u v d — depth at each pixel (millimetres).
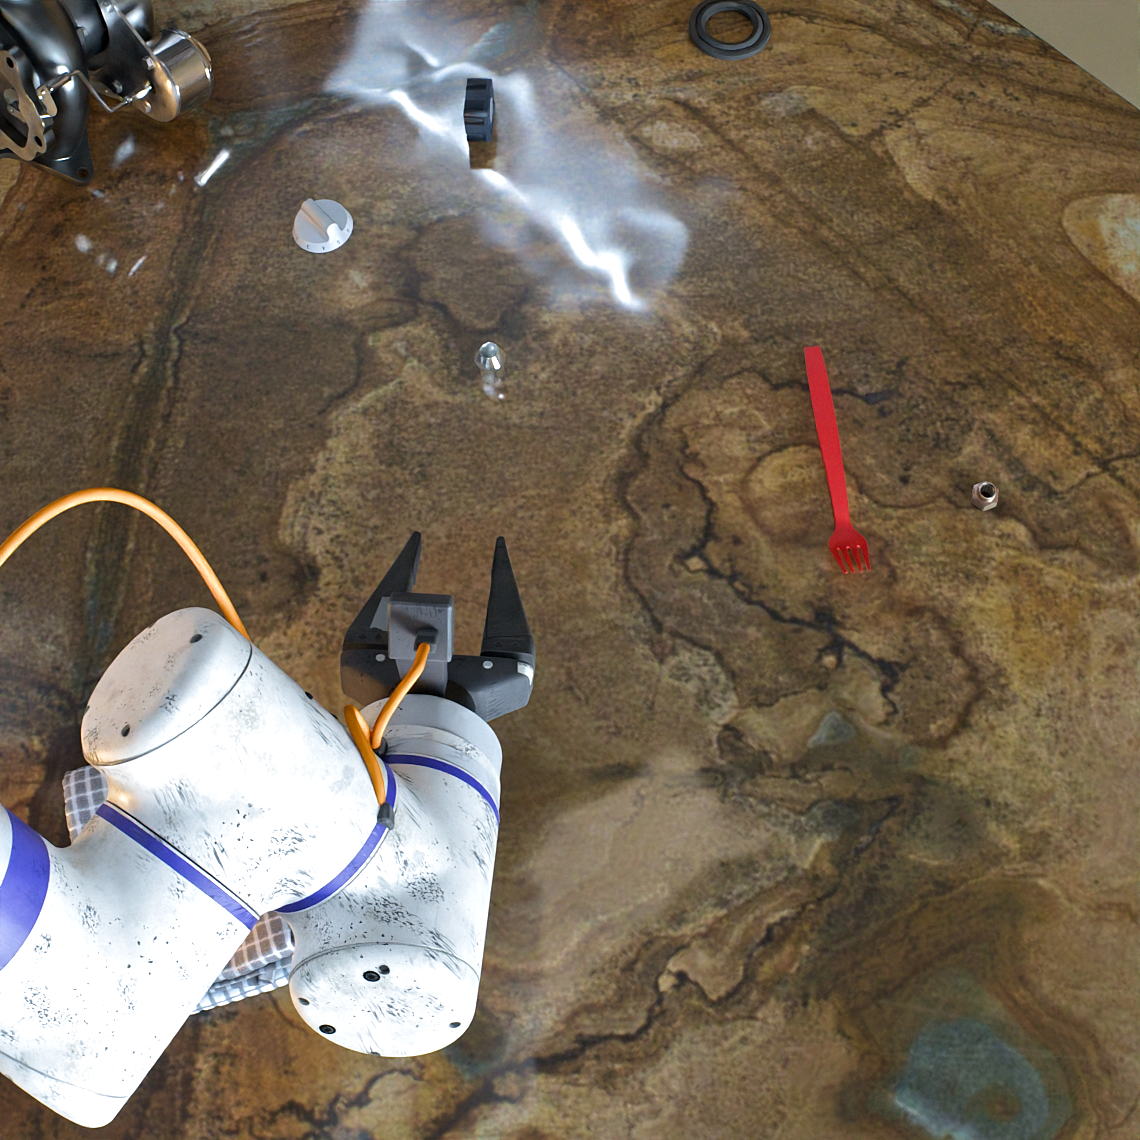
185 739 839
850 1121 1141
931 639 1272
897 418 1342
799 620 1281
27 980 789
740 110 1459
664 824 1226
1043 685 1255
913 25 1492
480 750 1017
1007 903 1194
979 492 1299
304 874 890
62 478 1347
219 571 1312
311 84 1487
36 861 799
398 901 907
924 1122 1138
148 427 1362
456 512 1324
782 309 1382
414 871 919
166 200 1446
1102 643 1265
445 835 947
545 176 1439
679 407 1351
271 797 867
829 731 1248
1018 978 1173
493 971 1190
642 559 1304
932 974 1177
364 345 1382
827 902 1200
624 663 1273
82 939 810
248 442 1353
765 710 1256
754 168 1435
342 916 900
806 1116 1144
